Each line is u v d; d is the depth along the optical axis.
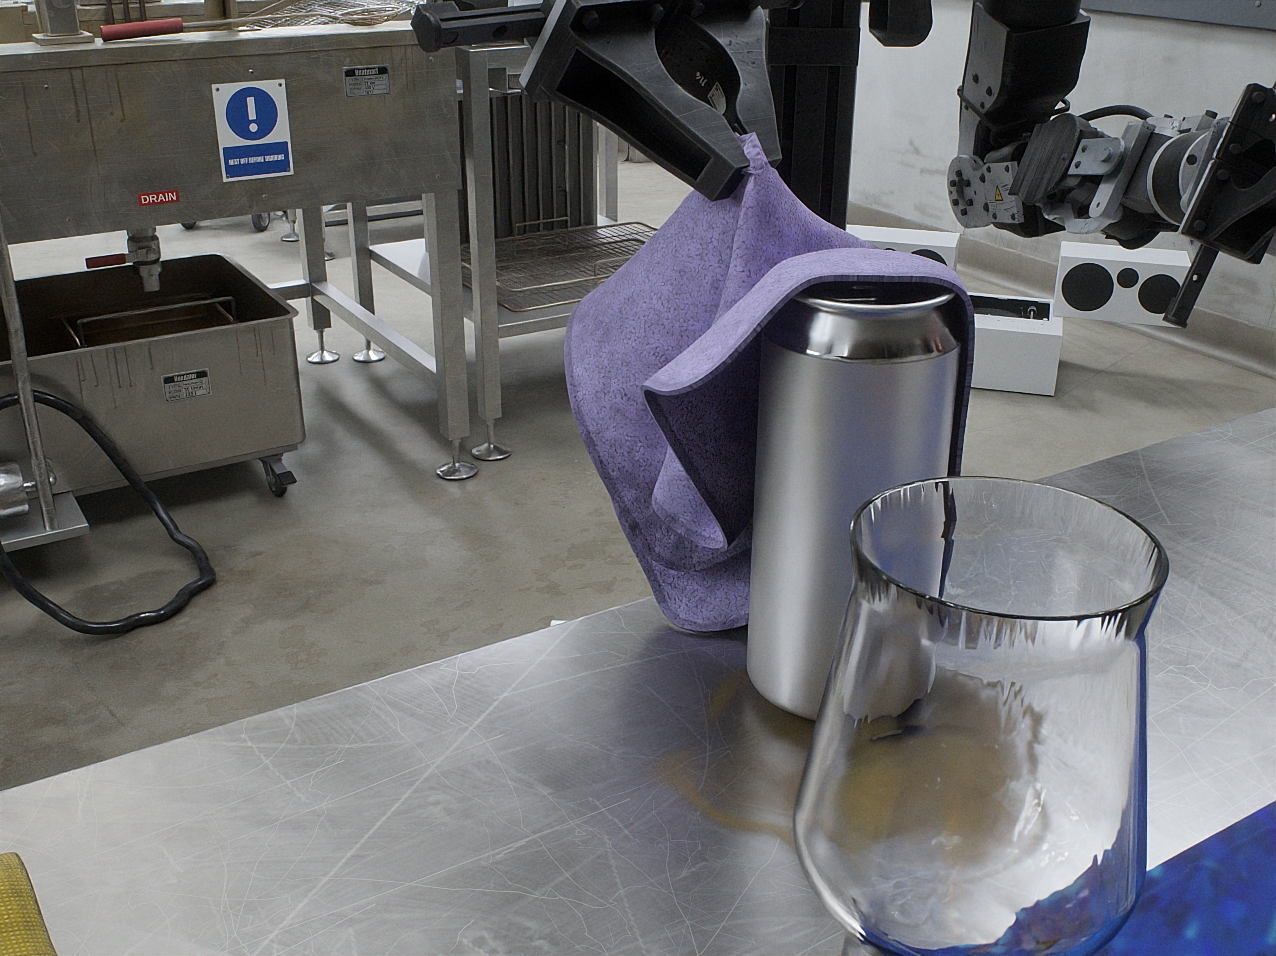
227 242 4.664
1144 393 3.334
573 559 2.503
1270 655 0.520
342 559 2.497
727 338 0.417
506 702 0.488
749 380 0.465
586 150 3.512
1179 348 3.661
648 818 0.428
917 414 0.420
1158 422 3.155
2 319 2.831
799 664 0.461
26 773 1.891
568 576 2.442
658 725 0.475
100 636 2.237
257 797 0.436
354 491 2.773
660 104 0.445
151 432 2.531
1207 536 0.615
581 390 0.508
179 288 3.010
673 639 0.529
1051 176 0.879
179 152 2.285
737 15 0.483
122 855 0.409
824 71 0.911
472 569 2.464
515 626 2.277
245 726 0.473
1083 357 3.584
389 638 2.239
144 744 1.958
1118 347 3.664
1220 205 0.697
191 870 0.404
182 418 2.553
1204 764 0.455
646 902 0.393
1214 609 0.553
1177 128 0.801
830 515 0.433
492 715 0.480
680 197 5.352
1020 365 3.297
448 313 2.687
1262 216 0.697
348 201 2.480
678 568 0.526
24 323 2.858
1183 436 0.726
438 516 2.667
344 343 3.654
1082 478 0.674
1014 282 4.182
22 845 0.413
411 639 2.236
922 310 0.413
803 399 0.422
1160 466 0.689
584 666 0.511
